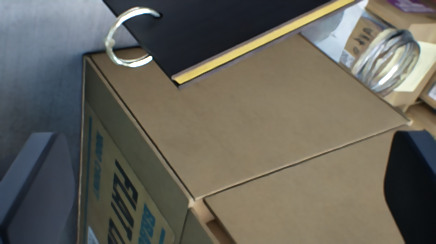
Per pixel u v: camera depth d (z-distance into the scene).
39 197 0.107
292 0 0.291
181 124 0.406
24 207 0.099
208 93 0.447
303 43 0.560
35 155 0.111
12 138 0.478
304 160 0.403
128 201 0.442
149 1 0.298
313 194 0.373
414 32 1.705
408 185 0.114
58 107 0.485
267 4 0.290
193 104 0.430
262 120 0.432
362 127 0.454
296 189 0.373
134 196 0.427
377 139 0.444
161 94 0.432
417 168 0.109
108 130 0.445
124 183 0.440
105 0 0.302
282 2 0.290
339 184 0.387
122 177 0.441
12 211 0.095
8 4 0.393
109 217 0.498
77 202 0.593
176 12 0.290
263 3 0.290
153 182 0.387
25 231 0.099
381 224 0.363
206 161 0.377
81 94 0.489
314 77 0.507
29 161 0.109
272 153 0.400
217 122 0.417
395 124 0.469
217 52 0.264
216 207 0.343
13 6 0.396
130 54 0.471
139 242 0.442
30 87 0.453
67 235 0.623
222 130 0.410
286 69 0.508
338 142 0.429
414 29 1.692
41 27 0.421
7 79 0.434
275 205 0.356
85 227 0.582
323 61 0.536
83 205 0.568
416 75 1.929
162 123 0.402
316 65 0.527
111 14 0.451
